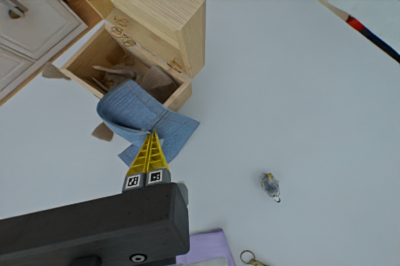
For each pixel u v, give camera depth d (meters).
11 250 0.059
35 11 0.881
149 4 0.120
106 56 0.295
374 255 0.317
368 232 0.319
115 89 0.233
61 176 0.324
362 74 0.335
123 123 0.254
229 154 0.326
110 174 0.324
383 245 0.318
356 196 0.323
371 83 0.334
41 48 1.046
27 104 0.331
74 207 0.076
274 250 0.317
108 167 0.325
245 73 0.335
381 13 0.308
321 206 0.321
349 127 0.330
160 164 0.203
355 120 0.330
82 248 0.058
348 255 0.317
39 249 0.058
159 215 0.060
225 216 0.320
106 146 0.327
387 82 0.334
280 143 0.328
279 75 0.335
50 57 1.131
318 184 0.324
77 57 0.252
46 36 1.013
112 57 0.309
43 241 0.060
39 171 0.324
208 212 0.321
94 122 0.329
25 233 0.066
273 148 0.327
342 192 0.323
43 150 0.326
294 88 0.334
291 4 0.343
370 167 0.326
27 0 0.825
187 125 0.281
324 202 0.322
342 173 0.325
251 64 0.336
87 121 0.329
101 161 0.325
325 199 0.322
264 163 0.326
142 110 0.239
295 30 0.340
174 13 0.119
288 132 0.329
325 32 0.340
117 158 0.326
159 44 0.239
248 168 0.325
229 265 0.301
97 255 0.062
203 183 0.323
